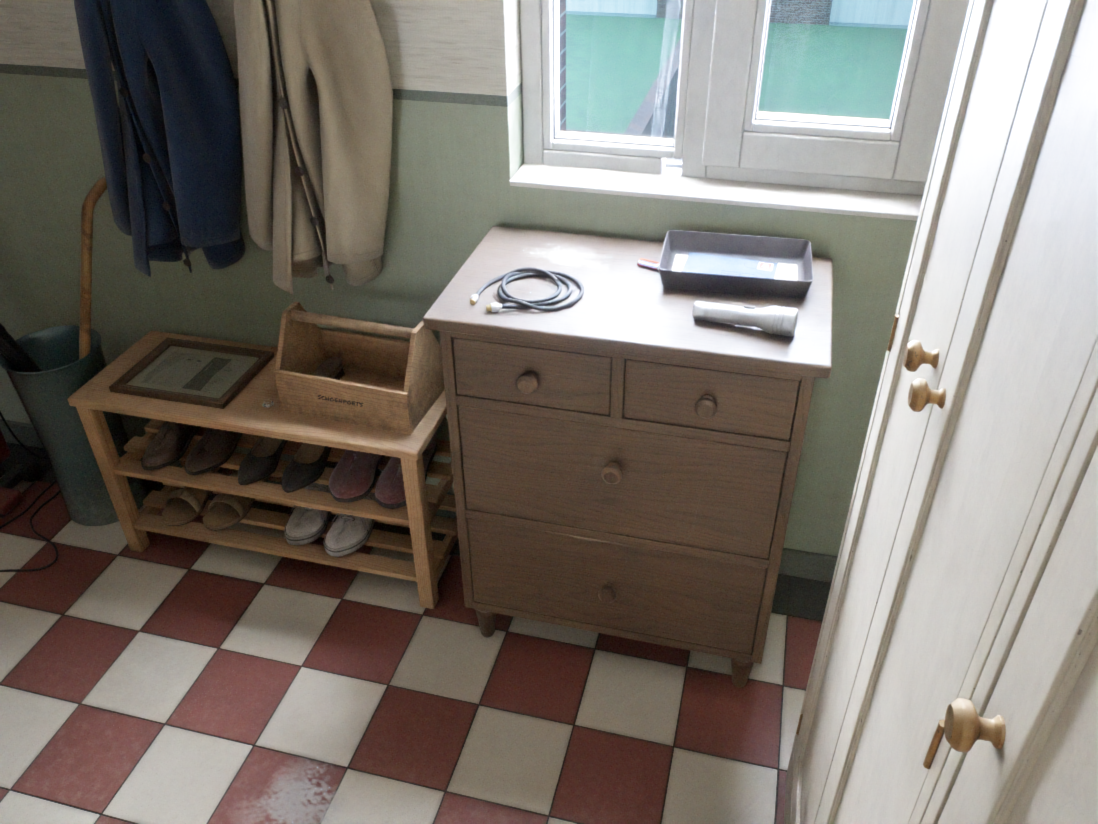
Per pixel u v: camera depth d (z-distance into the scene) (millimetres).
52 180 2057
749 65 1608
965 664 611
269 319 2124
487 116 1710
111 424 2219
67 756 1766
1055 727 458
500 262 1672
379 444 1818
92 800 1688
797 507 2039
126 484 2137
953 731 515
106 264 2157
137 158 1760
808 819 1307
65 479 2234
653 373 1476
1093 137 525
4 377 2478
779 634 1994
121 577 2163
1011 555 546
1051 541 479
